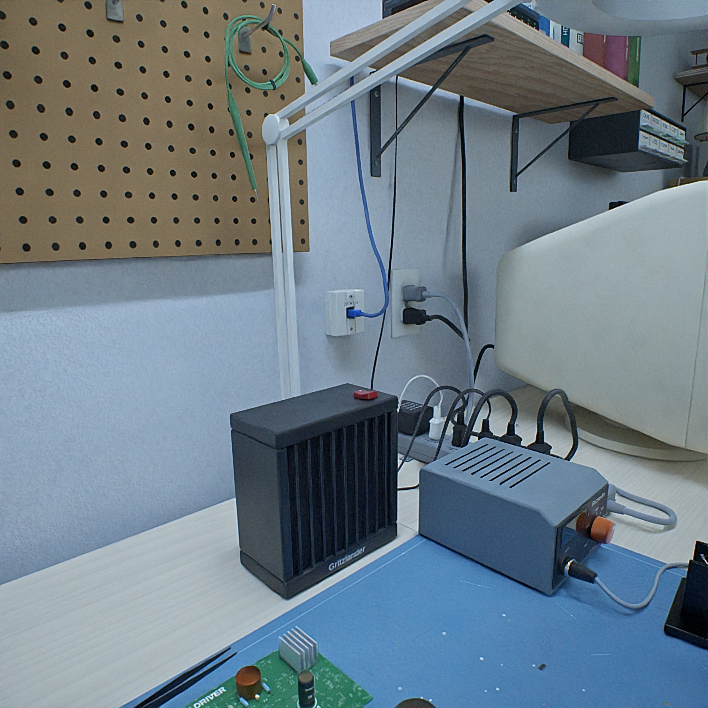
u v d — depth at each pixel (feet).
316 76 2.305
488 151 3.281
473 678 1.218
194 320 2.072
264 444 1.461
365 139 2.557
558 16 1.137
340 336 2.627
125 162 1.735
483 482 1.645
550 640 1.330
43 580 1.613
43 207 1.586
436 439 2.446
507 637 1.346
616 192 4.772
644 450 2.446
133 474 1.984
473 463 1.788
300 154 2.219
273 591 1.562
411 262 2.919
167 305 1.986
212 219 1.984
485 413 3.158
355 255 2.620
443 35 1.363
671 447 2.427
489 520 1.599
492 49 2.216
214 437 2.209
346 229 2.555
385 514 1.768
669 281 2.095
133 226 1.785
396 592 1.539
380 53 1.530
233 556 1.744
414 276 2.926
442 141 2.960
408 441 2.510
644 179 5.233
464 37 2.081
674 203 2.037
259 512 1.534
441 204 3.030
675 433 2.155
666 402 2.168
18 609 1.476
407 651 1.309
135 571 1.663
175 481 2.110
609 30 1.210
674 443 2.171
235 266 2.164
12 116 1.493
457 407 3.435
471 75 2.574
